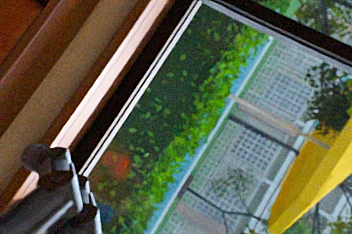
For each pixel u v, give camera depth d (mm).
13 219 124
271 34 1140
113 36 977
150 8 1011
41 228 125
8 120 948
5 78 859
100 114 1068
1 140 965
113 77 1028
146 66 1091
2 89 870
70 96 979
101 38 1011
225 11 1166
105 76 985
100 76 958
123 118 1114
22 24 875
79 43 1012
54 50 961
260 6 1112
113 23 1018
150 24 1063
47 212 130
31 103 983
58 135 928
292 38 1099
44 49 925
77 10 960
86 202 163
